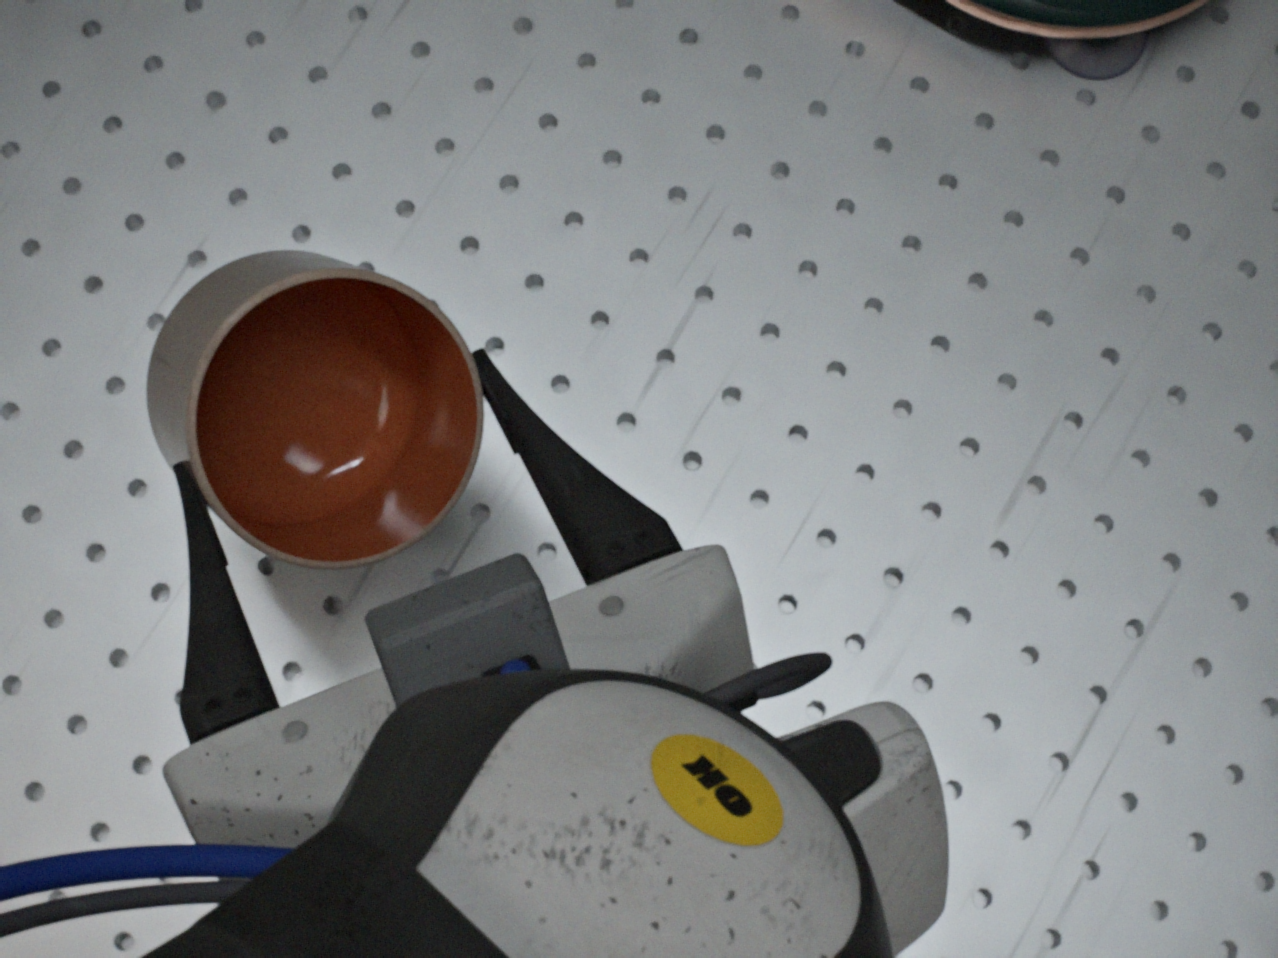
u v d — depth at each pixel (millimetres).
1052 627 846
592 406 861
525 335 865
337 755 603
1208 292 869
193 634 647
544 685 421
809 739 569
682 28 887
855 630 846
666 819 400
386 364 773
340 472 773
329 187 875
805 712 841
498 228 873
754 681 579
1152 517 854
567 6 889
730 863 399
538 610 539
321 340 766
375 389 774
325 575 849
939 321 867
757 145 879
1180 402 870
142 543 851
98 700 841
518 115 881
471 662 539
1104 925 827
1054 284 869
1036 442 859
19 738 838
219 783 603
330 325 766
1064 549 851
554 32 887
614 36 887
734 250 871
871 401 861
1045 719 840
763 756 426
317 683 842
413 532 704
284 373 764
